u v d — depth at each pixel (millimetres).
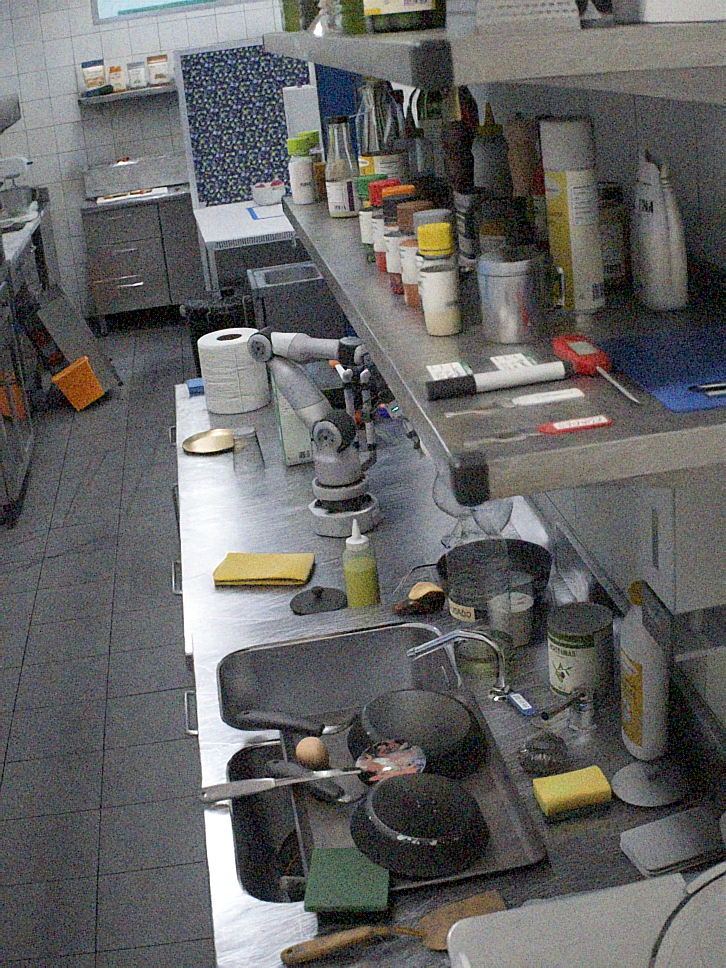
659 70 930
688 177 1443
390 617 2222
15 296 7034
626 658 1699
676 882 1063
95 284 8121
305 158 2396
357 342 2560
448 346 1318
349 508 2690
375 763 1717
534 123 1796
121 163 8321
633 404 1088
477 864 1556
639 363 1186
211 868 1603
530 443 1024
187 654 2270
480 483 1004
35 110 8314
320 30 1729
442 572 2268
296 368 2650
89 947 2751
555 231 1363
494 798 1687
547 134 1325
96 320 8786
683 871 1489
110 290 8150
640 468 1023
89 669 4036
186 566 2624
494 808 1665
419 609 2215
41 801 3340
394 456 3103
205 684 2065
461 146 1814
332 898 1470
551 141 1324
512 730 1843
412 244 1475
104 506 5388
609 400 1104
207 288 8030
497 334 1303
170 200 8014
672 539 1399
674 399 1080
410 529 2683
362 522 2680
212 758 1854
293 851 1809
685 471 1049
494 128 1934
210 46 7512
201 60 7577
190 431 3454
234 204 7862
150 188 8396
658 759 1725
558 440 1024
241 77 7657
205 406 3653
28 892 2959
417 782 1632
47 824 3235
